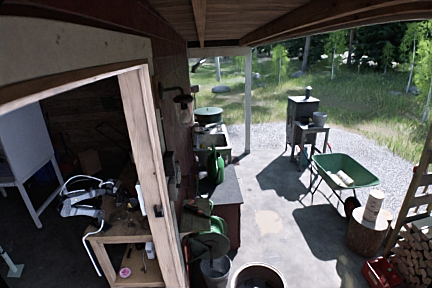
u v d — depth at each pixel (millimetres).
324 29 1451
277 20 1748
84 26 434
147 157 1141
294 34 1878
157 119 1101
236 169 3967
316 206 2941
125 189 1609
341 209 2844
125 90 1002
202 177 2505
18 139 2412
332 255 2194
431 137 1436
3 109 255
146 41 963
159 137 1120
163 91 1100
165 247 1399
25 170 2493
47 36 317
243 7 1335
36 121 2769
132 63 757
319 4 1086
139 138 1097
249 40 2867
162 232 1346
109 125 3852
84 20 465
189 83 3774
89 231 1510
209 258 1756
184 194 2063
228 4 1243
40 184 3663
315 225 2619
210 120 3677
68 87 414
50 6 329
